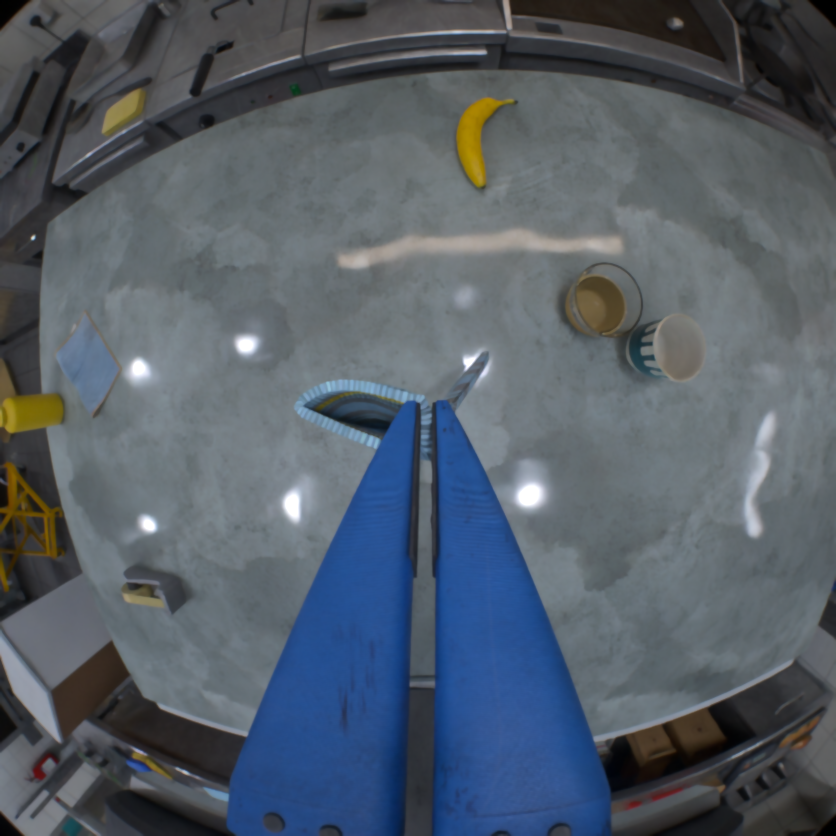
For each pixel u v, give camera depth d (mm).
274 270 456
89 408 493
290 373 473
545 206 417
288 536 505
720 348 419
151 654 587
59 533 1693
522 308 439
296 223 445
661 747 783
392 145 420
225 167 438
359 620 71
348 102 412
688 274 410
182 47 424
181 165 441
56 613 692
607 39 401
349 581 78
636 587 476
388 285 448
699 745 715
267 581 520
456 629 69
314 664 63
